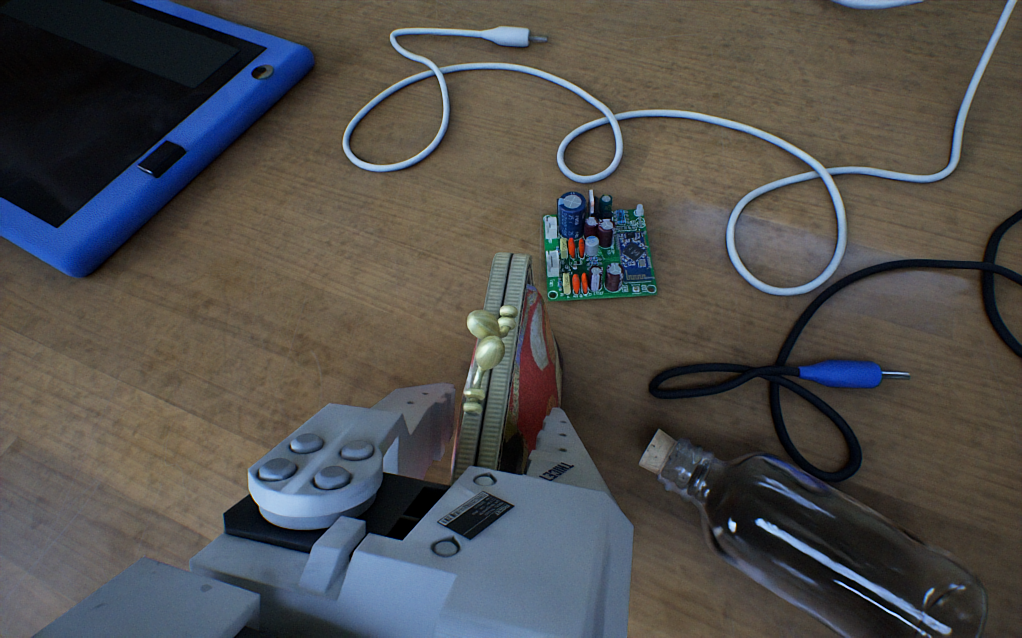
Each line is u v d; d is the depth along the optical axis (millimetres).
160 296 273
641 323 247
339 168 309
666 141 301
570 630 70
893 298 245
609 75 332
